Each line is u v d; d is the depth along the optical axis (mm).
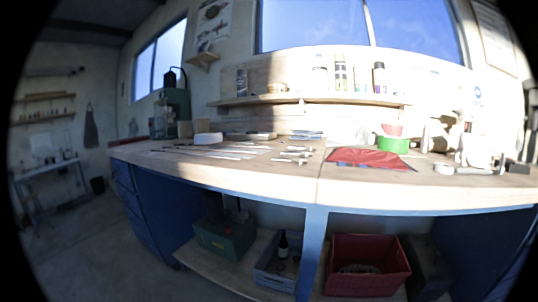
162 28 1203
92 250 627
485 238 218
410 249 585
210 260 809
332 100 761
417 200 182
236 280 684
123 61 1683
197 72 1099
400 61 596
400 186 190
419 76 571
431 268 388
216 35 961
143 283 603
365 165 285
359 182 215
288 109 901
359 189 215
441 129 597
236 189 296
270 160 350
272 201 357
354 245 762
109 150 674
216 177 308
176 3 1018
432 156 365
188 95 1117
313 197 245
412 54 564
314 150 444
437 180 185
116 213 1284
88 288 311
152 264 795
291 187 254
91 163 1611
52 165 719
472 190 130
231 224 913
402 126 519
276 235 921
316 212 325
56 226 551
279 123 941
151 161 409
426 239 578
